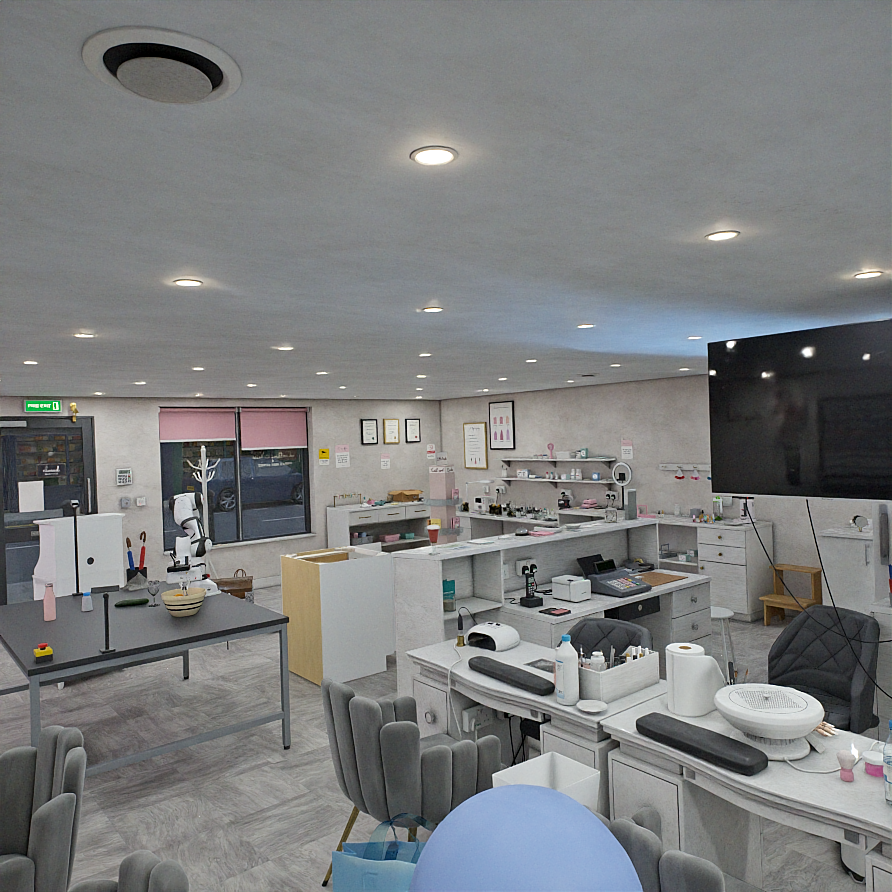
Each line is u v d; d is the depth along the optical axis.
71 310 2.855
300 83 1.105
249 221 1.778
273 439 9.022
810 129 1.348
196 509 4.785
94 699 5.133
